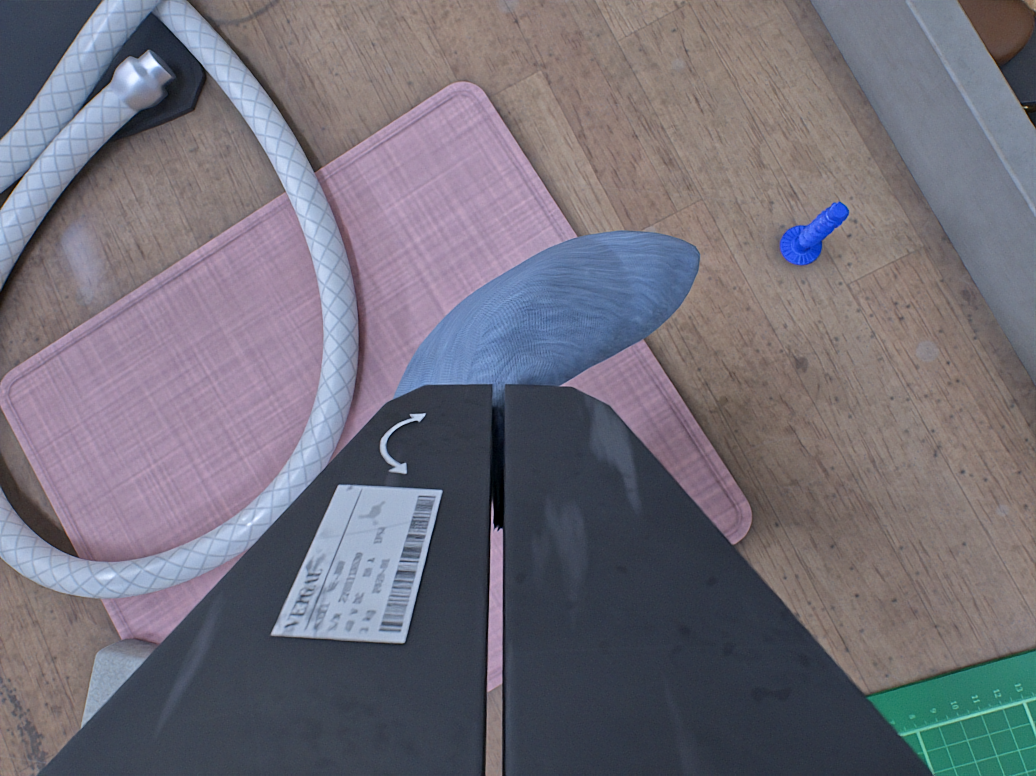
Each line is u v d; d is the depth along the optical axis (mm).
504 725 62
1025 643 323
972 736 320
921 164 330
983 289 331
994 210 299
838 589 333
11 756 369
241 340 367
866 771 54
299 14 380
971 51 285
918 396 335
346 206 366
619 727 56
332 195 367
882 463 335
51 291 384
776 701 59
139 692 58
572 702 58
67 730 367
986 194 299
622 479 83
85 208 385
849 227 343
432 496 79
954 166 309
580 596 68
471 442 89
